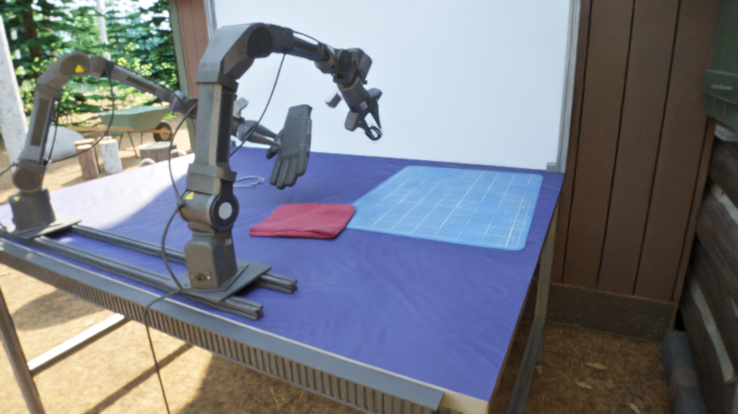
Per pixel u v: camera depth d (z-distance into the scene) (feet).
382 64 5.185
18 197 3.131
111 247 3.066
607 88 4.975
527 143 4.673
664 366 5.049
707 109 4.369
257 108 6.280
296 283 2.397
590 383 4.922
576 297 5.843
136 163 17.401
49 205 3.273
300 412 4.709
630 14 4.652
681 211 4.985
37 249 3.070
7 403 4.856
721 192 4.591
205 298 2.209
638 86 4.822
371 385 1.695
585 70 5.129
